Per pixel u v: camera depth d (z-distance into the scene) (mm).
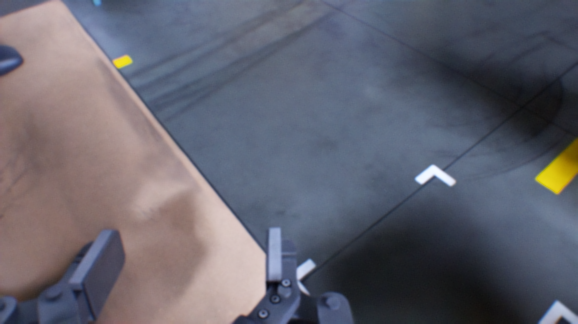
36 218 305
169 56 1758
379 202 1165
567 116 1389
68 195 320
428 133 1356
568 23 1831
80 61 459
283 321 133
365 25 1879
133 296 259
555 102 1444
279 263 159
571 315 915
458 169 1240
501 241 1059
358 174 1242
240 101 1517
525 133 1338
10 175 338
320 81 1585
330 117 1433
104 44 1856
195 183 324
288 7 2036
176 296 258
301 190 1207
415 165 1258
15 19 542
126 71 1691
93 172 336
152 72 1677
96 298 158
